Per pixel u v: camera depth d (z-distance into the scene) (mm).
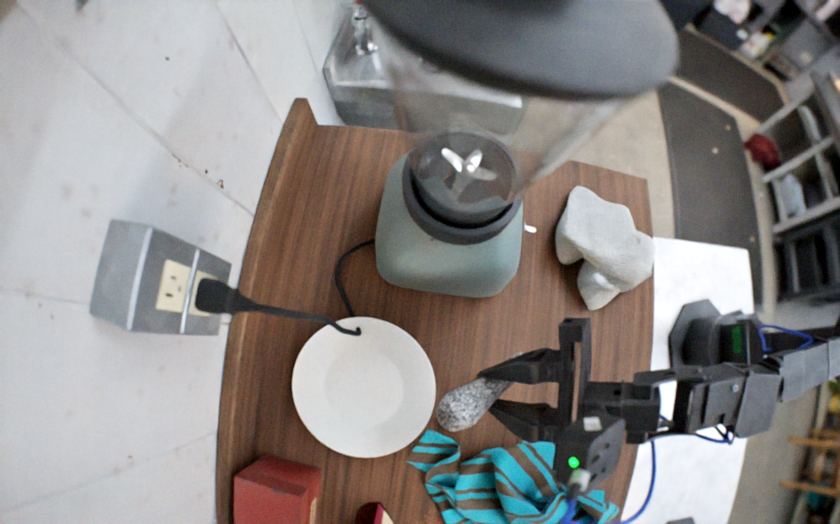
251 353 374
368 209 464
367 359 405
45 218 111
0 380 73
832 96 769
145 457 194
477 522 342
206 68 237
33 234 103
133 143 177
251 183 372
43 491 79
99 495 128
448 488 356
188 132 238
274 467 341
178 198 243
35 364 101
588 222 427
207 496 282
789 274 1206
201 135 258
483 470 369
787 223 1292
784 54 1554
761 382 165
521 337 422
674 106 1617
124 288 156
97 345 158
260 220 385
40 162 101
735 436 164
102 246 163
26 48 67
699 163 1504
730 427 186
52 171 111
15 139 80
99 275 157
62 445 109
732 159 1532
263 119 367
